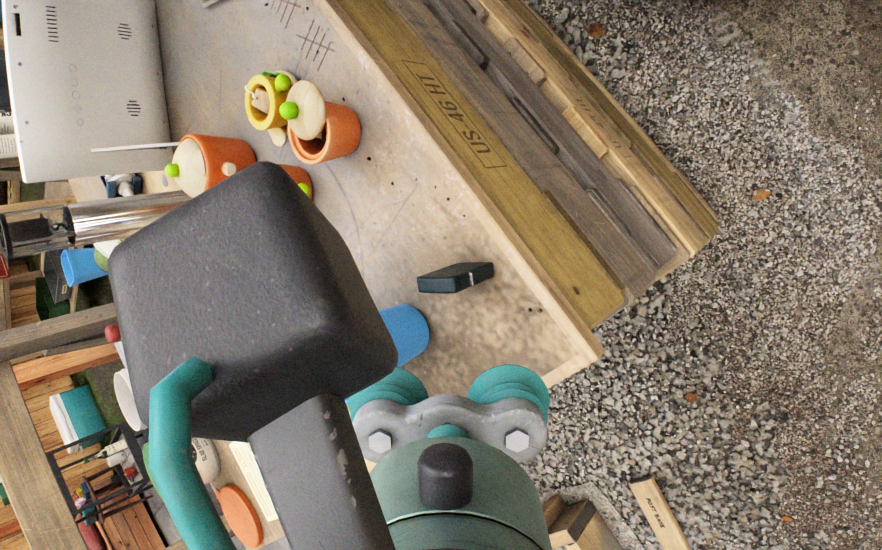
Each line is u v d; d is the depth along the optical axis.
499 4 0.842
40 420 4.476
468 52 0.658
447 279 0.349
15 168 1.146
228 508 0.838
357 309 0.052
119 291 0.051
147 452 0.801
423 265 0.436
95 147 0.572
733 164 0.906
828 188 0.812
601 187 0.619
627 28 0.970
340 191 0.483
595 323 0.398
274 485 0.059
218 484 0.866
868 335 0.813
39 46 0.498
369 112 0.436
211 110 0.602
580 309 0.396
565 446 1.289
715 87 0.894
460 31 0.660
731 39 0.855
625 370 1.134
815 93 0.790
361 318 0.051
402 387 0.190
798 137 0.825
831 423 0.878
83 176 0.571
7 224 0.463
